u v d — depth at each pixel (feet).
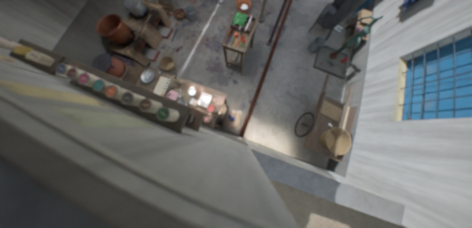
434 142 3.435
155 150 1.145
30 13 4.240
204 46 8.938
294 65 8.661
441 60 3.981
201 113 3.311
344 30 9.227
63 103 1.254
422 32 4.676
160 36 8.804
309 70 8.598
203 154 1.627
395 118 4.841
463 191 2.635
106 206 0.449
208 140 2.701
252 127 7.919
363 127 6.038
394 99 5.018
